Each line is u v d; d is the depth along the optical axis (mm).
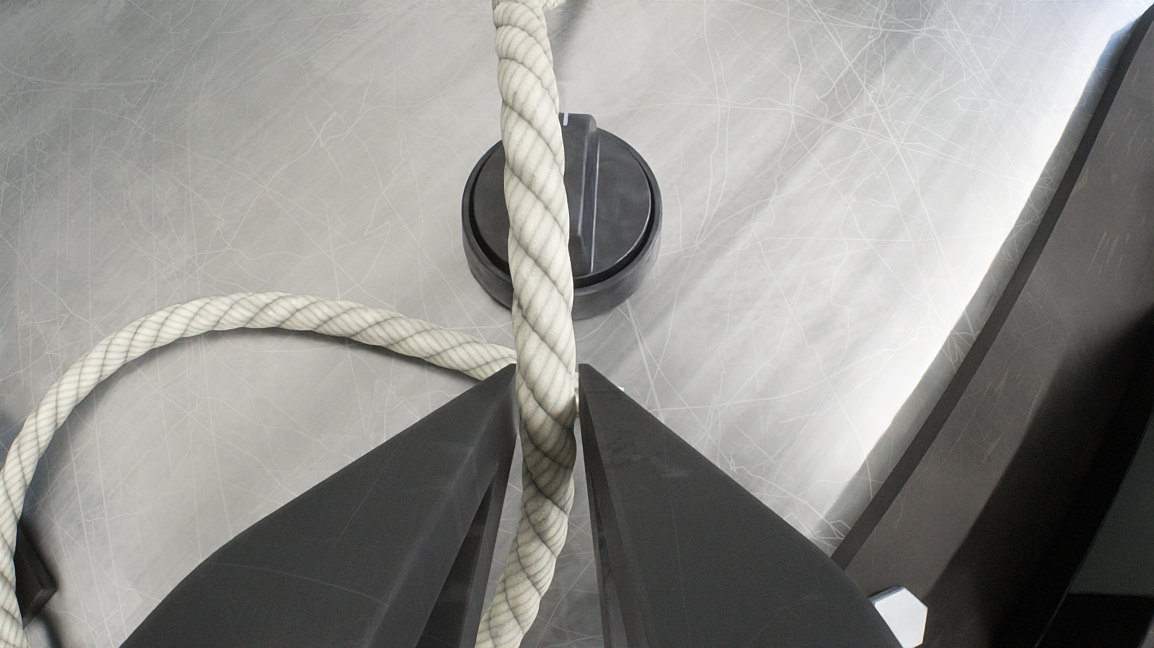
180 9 201
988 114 188
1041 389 145
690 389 159
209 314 156
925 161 181
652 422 87
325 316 155
